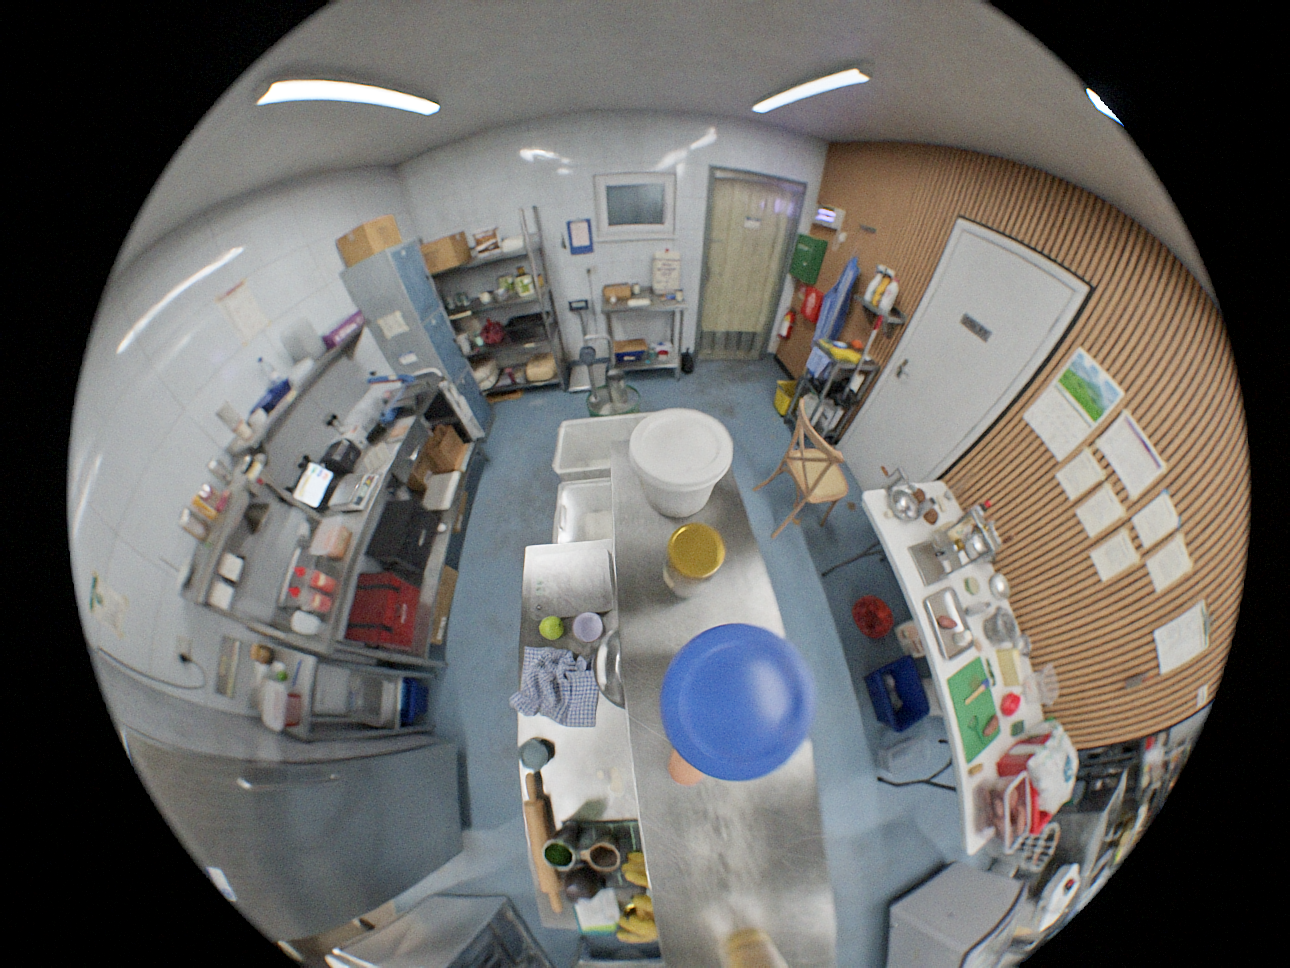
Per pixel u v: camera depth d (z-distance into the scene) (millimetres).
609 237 2047
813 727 1216
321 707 728
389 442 1230
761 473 2249
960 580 952
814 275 2138
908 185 905
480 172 1321
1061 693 438
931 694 1065
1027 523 805
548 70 486
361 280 1043
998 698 612
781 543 1891
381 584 1148
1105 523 385
